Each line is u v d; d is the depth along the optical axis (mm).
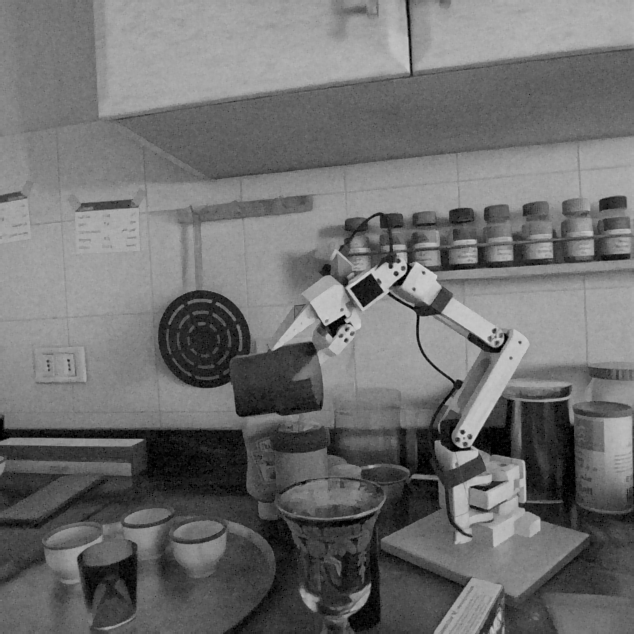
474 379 589
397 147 830
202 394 993
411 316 906
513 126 752
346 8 564
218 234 974
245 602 492
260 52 586
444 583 513
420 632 437
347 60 566
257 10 585
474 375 589
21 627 464
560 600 467
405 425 915
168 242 996
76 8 1027
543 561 516
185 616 473
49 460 952
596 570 517
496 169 867
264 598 489
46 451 951
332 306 529
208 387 958
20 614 486
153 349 1011
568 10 517
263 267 958
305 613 475
